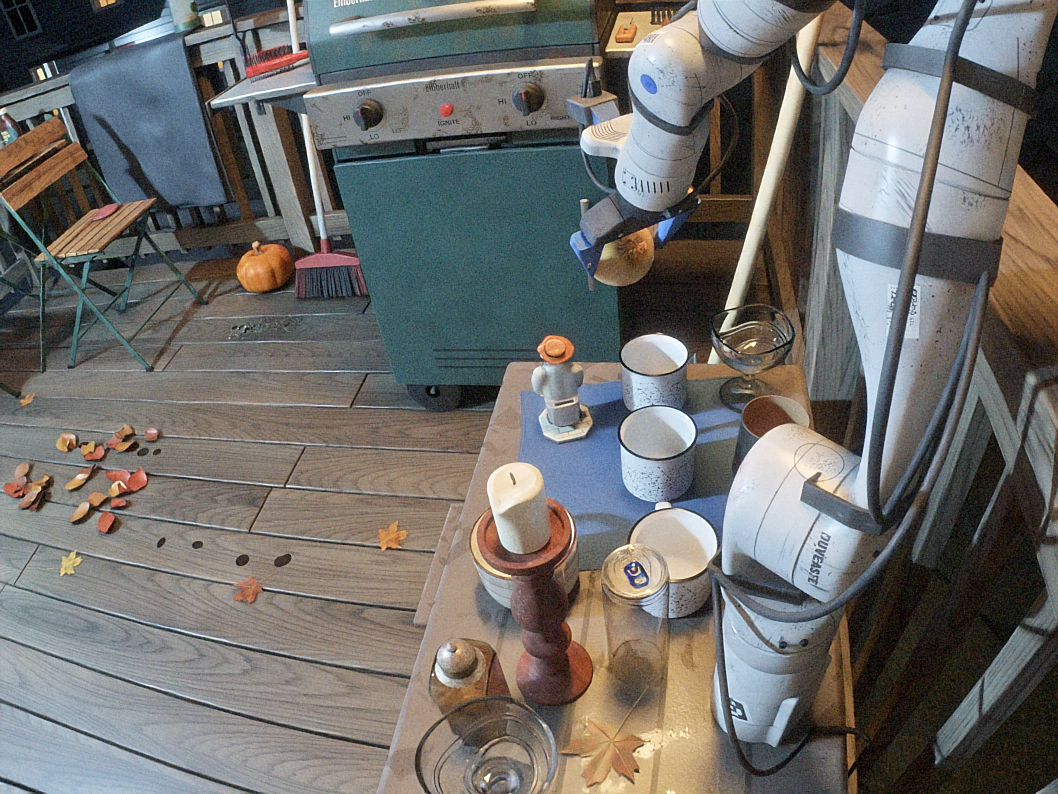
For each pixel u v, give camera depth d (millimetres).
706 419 925
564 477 879
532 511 493
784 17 401
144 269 2835
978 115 273
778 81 1900
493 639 714
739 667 518
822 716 593
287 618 1393
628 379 914
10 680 1281
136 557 1558
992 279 296
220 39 2085
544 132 1314
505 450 929
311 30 1244
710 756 584
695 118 543
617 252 808
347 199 1457
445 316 1618
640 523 711
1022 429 337
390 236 1502
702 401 953
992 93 266
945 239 296
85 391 2157
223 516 1640
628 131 684
